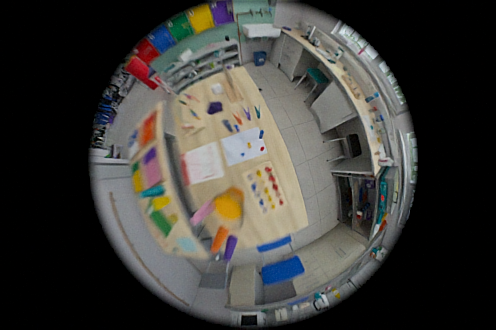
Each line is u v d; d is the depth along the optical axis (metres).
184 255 0.402
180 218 0.417
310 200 1.203
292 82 1.288
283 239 0.738
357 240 0.576
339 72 0.487
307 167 1.224
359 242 0.524
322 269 0.552
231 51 0.861
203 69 1.035
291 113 1.258
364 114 0.465
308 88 1.283
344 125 1.037
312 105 1.086
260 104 0.504
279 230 0.472
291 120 1.253
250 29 0.497
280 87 1.281
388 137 0.361
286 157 0.490
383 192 0.361
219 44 0.683
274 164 0.489
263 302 0.456
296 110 1.261
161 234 0.408
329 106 0.809
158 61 0.480
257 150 0.492
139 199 0.420
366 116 0.455
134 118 1.301
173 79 0.843
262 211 0.452
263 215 0.451
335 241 0.844
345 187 1.067
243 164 0.490
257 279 0.835
